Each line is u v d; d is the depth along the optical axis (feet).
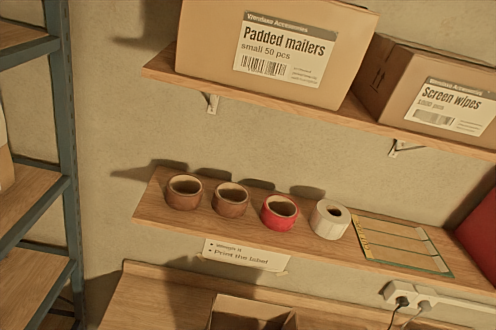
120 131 2.736
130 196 3.141
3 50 1.744
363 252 2.557
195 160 2.860
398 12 2.114
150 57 2.369
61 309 4.352
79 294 3.829
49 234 3.519
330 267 3.564
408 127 1.817
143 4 2.170
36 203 2.466
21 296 3.008
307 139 2.681
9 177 2.486
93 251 3.638
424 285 3.648
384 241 2.716
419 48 1.901
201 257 3.564
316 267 3.576
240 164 2.857
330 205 2.672
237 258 3.542
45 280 3.188
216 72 1.704
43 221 3.409
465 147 1.829
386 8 2.104
